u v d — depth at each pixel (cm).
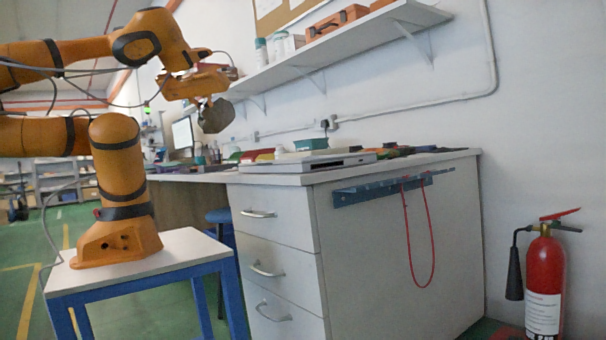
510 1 100.0
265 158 186.2
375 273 83.7
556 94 94.9
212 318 146.5
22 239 366.6
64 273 67.6
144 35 74.6
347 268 78.0
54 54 69.5
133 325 143.5
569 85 91.5
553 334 91.7
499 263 116.7
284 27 194.2
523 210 107.9
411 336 92.7
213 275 203.3
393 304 87.8
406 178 82.5
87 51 79.7
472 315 114.2
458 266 107.7
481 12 106.3
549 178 100.1
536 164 102.7
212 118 96.6
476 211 115.1
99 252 73.3
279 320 83.6
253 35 226.2
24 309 163.3
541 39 95.2
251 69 234.8
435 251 99.6
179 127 315.8
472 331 114.3
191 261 71.5
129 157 75.2
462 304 109.7
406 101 138.7
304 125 193.1
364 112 157.9
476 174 115.4
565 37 89.8
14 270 239.2
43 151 70.1
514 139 107.2
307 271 75.6
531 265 94.8
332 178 74.4
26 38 447.3
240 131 262.1
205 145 320.4
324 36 131.3
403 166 89.4
